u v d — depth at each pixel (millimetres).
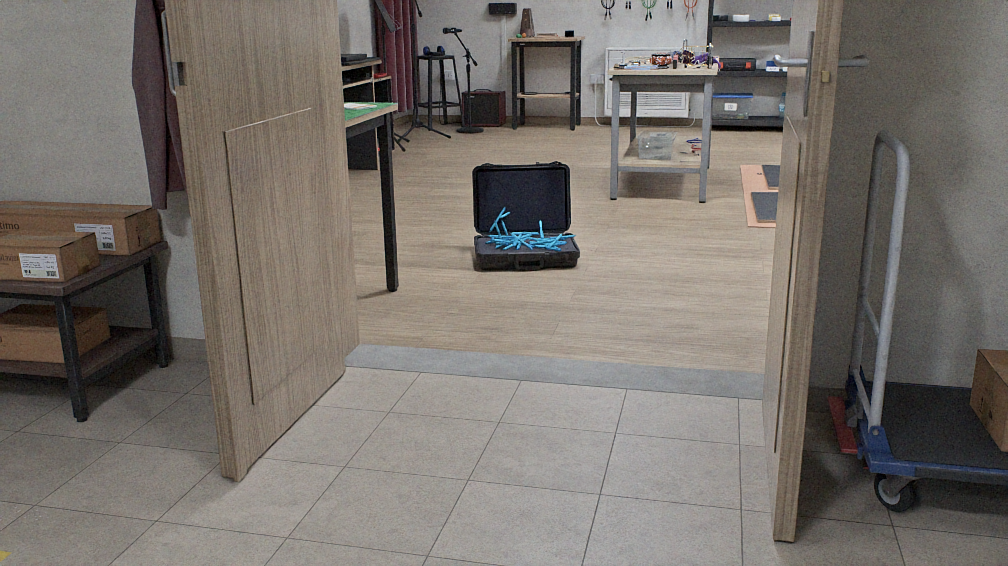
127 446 2472
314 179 2610
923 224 2392
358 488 2240
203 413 2663
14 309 2851
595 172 6195
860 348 2336
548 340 3184
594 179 5960
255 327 2319
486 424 2565
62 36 2819
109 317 3090
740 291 3673
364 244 4471
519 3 8340
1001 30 2219
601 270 3984
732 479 2253
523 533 2041
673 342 3146
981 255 2381
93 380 2655
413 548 1992
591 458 2367
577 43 8101
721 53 8059
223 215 2146
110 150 2898
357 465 2351
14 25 2847
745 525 2057
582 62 8363
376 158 6300
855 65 1721
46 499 2214
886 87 2316
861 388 2236
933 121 2314
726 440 2450
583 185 5777
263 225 2330
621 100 8181
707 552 1960
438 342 3182
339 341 2862
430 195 5558
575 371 2912
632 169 5271
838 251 2463
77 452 2444
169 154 2713
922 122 2320
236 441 2240
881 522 2060
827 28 1663
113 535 2059
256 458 2371
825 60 1679
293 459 2387
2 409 2711
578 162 6578
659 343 3139
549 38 7929
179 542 2029
